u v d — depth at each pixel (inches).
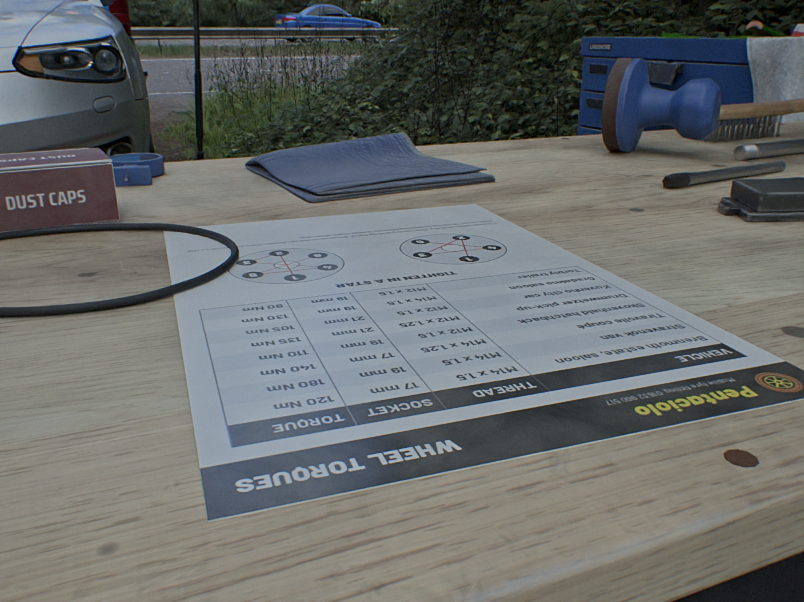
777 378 9.95
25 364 10.40
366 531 6.94
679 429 8.72
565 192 21.50
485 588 6.24
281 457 8.10
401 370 10.17
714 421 8.90
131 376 10.04
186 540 6.81
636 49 72.90
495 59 137.03
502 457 8.10
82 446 8.35
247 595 6.15
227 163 26.16
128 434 8.60
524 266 14.67
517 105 131.27
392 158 25.51
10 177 16.63
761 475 7.81
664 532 6.95
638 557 6.81
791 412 9.11
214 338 11.22
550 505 7.32
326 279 13.89
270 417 8.93
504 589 6.26
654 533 6.93
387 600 6.10
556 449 8.27
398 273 14.24
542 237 16.82
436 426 8.73
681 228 17.59
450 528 6.98
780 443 8.42
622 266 14.75
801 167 25.48
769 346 11.01
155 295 12.79
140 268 14.60
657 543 6.88
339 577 6.35
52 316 12.15
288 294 13.10
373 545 6.75
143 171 22.25
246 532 6.92
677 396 9.45
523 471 7.88
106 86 107.83
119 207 19.64
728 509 7.28
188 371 10.14
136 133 116.55
